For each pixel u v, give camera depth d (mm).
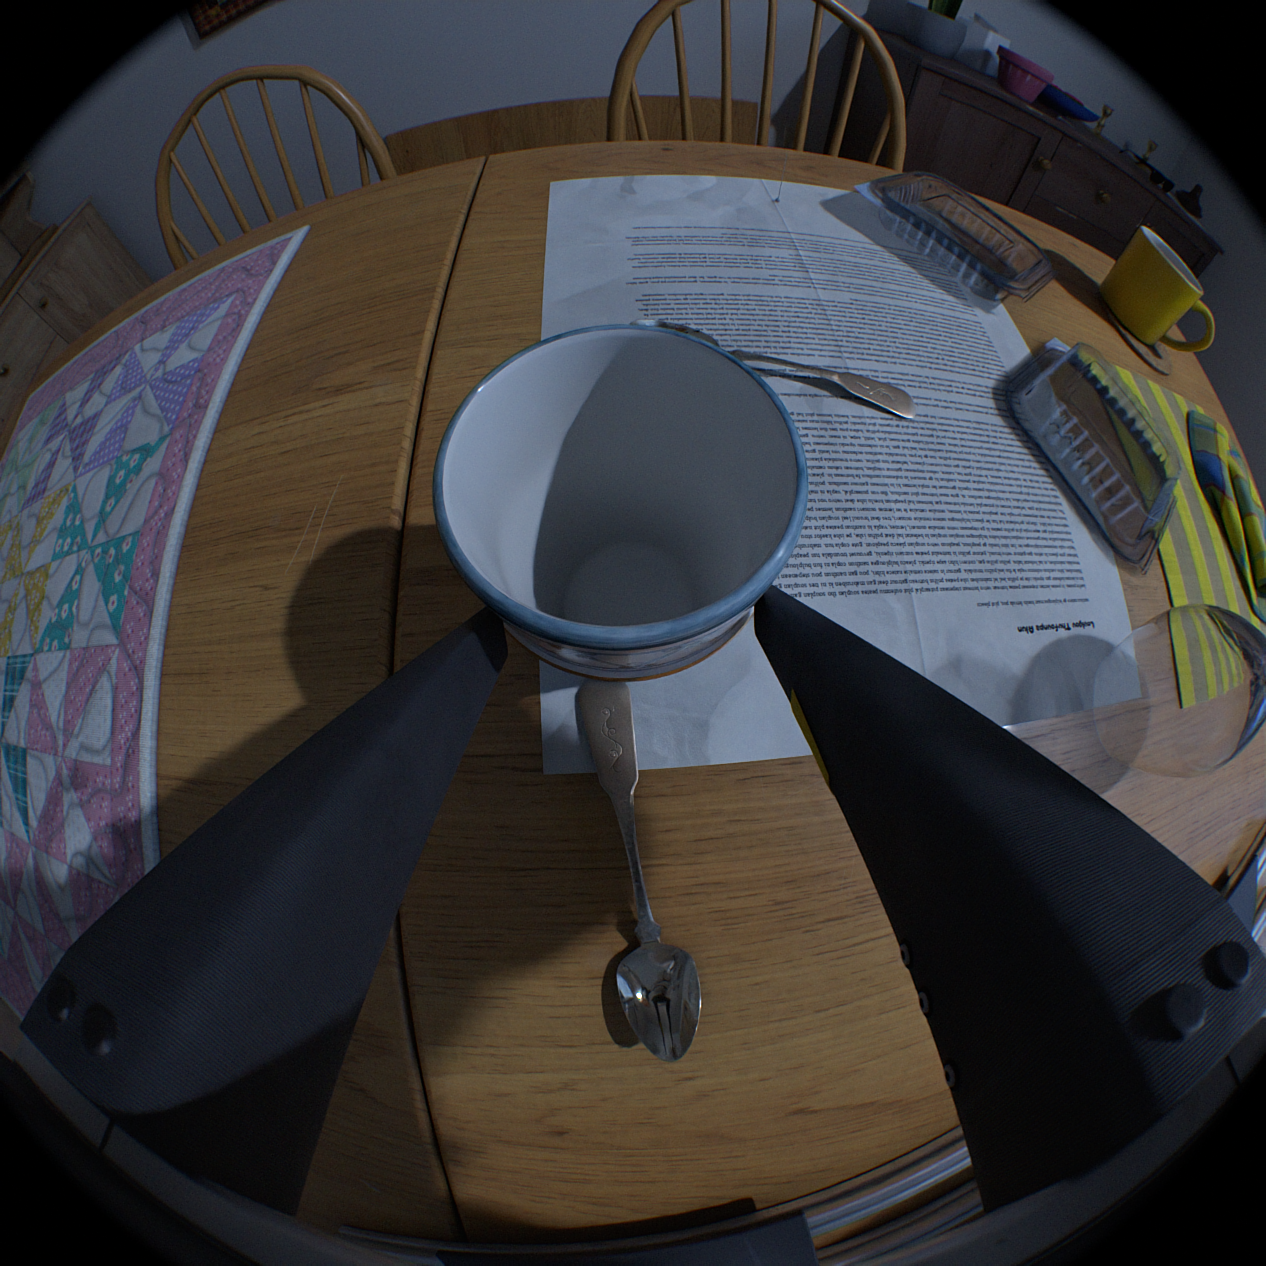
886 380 233
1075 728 189
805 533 214
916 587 207
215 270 292
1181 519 210
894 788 50
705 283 251
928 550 210
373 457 231
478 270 261
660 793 193
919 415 227
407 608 212
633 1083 165
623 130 424
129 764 195
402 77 698
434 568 216
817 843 186
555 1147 156
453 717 88
